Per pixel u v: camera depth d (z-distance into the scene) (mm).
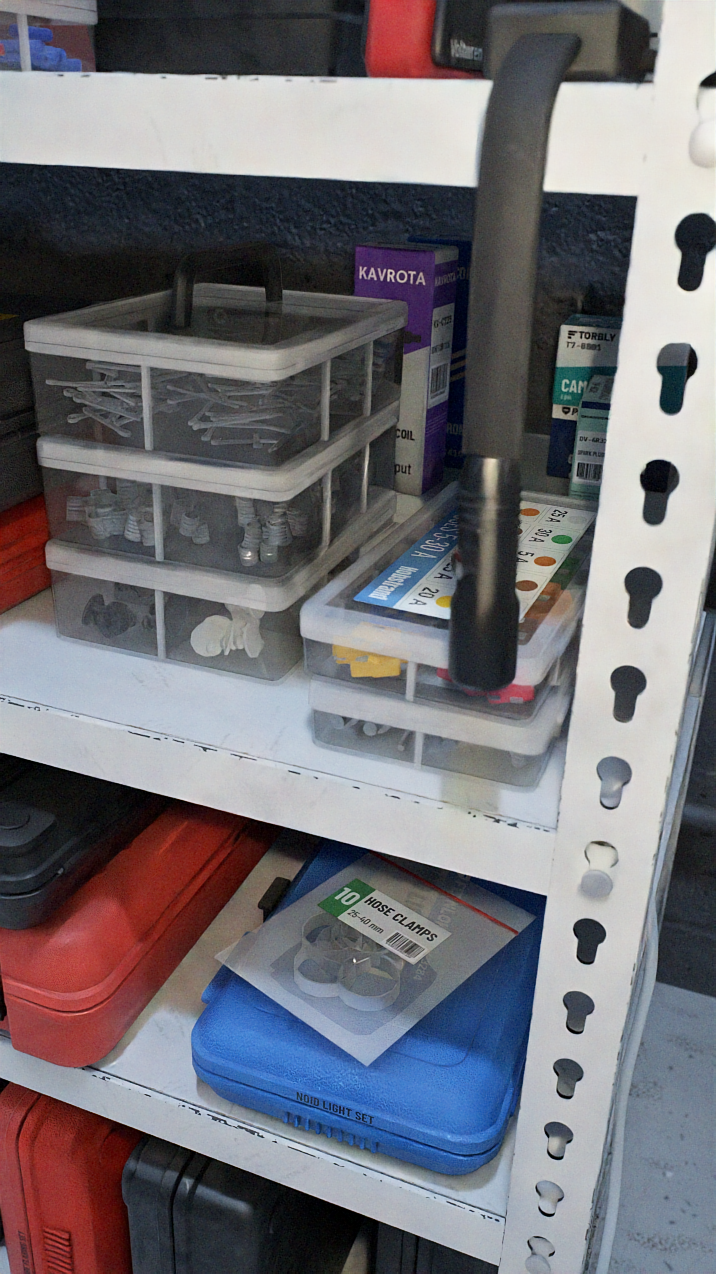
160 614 580
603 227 974
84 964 568
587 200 970
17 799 564
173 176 1105
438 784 464
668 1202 1003
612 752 408
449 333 798
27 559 594
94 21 520
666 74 317
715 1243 968
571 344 820
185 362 705
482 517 365
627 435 361
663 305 342
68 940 564
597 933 724
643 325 346
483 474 360
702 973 1235
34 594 624
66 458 608
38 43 477
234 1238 620
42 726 516
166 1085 600
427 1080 536
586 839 427
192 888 654
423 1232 554
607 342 812
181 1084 601
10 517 589
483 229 335
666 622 381
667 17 312
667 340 345
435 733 503
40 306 702
